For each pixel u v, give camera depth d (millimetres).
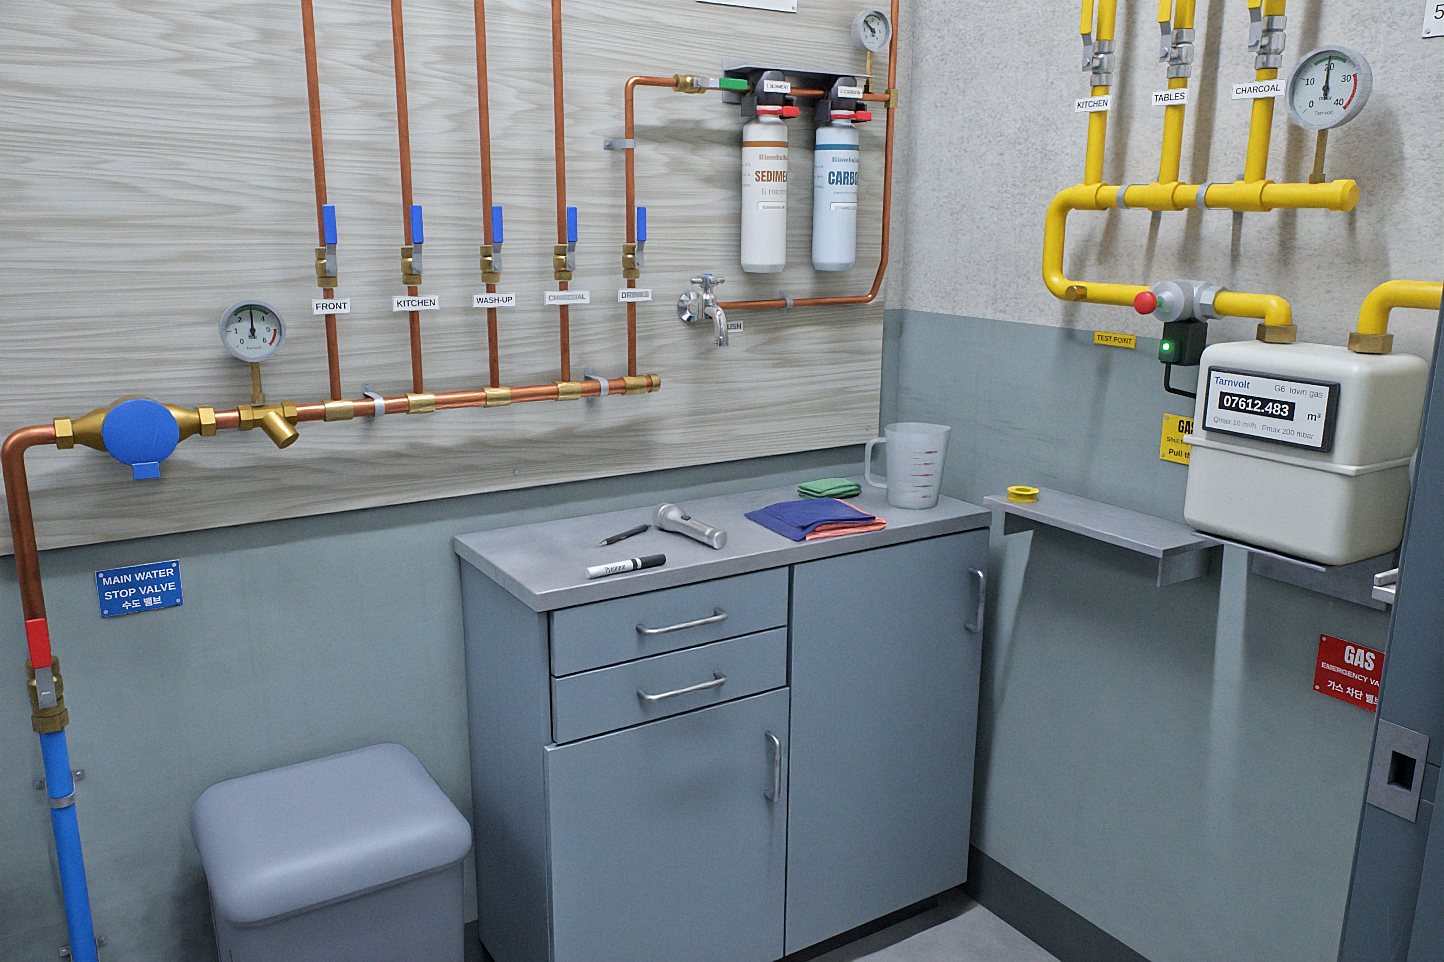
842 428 2297
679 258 2016
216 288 1624
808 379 2225
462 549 1880
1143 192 1712
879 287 2232
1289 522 1488
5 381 1510
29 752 1635
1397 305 1428
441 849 1605
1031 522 2036
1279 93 1515
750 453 2187
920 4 2183
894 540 1983
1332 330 1585
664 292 2014
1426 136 1452
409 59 1701
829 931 2102
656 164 1954
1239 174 1672
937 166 2198
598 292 1946
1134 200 1727
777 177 1986
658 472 2106
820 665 1953
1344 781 1651
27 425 1534
